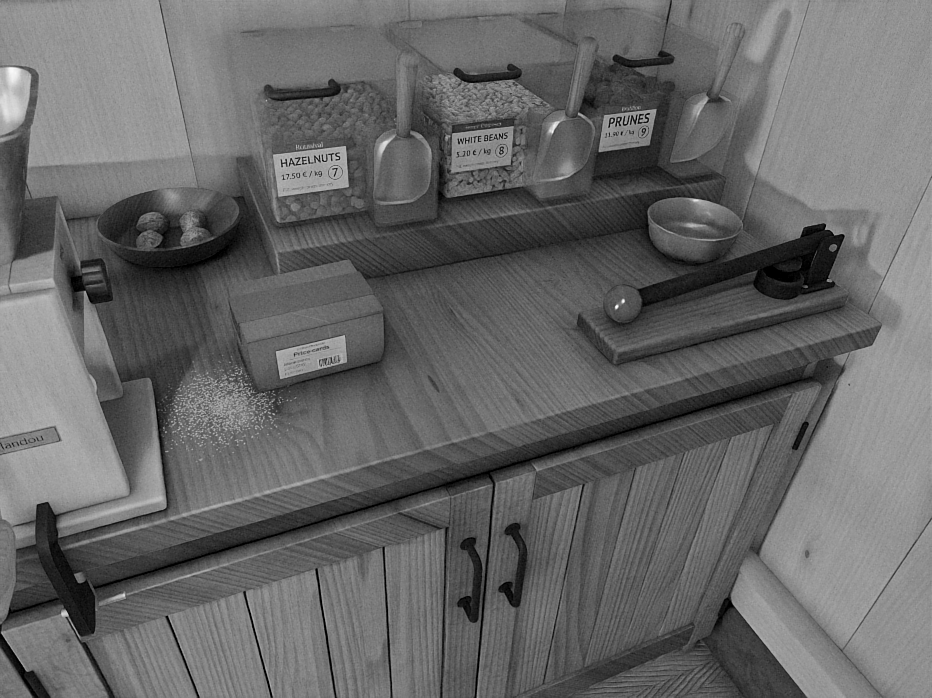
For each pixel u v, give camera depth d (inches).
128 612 27.18
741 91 42.21
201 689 32.35
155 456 24.57
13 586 18.53
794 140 39.44
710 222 38.97
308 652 33.98
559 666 46.23
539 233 37.89
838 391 40.35
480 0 41.19
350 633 34.49
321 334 27.80
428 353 30.75
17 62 34.16
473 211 36.42
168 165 39.63
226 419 27.05
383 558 32.11
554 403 28.47
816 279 34.22
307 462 25.45
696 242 35.41
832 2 35.53
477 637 39.09
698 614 50.09
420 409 27.90
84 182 38.43
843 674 43.15
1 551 18.81
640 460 35.24
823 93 37.11
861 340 33.98
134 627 28.19
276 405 27.77
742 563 49.28
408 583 33.98
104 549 22.90
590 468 33.91
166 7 35.27
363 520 29.74
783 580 48.02
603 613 44.28
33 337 18.74
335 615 33.13
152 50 36.09
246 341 26.49
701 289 34.08
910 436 36.70
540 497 33.67
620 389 29.31
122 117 37.32
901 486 37.85
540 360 30.65
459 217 35.83
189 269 35.43
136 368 29.23
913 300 34.93
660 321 31.81
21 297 18.16
